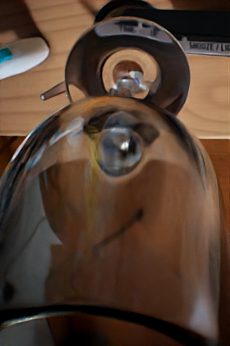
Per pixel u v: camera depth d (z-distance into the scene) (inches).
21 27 26.42
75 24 24.74
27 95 27.79
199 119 23.23
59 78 26.32
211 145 70.01
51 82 26.67
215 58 21.88
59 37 25.46
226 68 21.79
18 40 24.74
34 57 24.91
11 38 27.00
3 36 27.22
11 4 26.24
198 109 23.08
